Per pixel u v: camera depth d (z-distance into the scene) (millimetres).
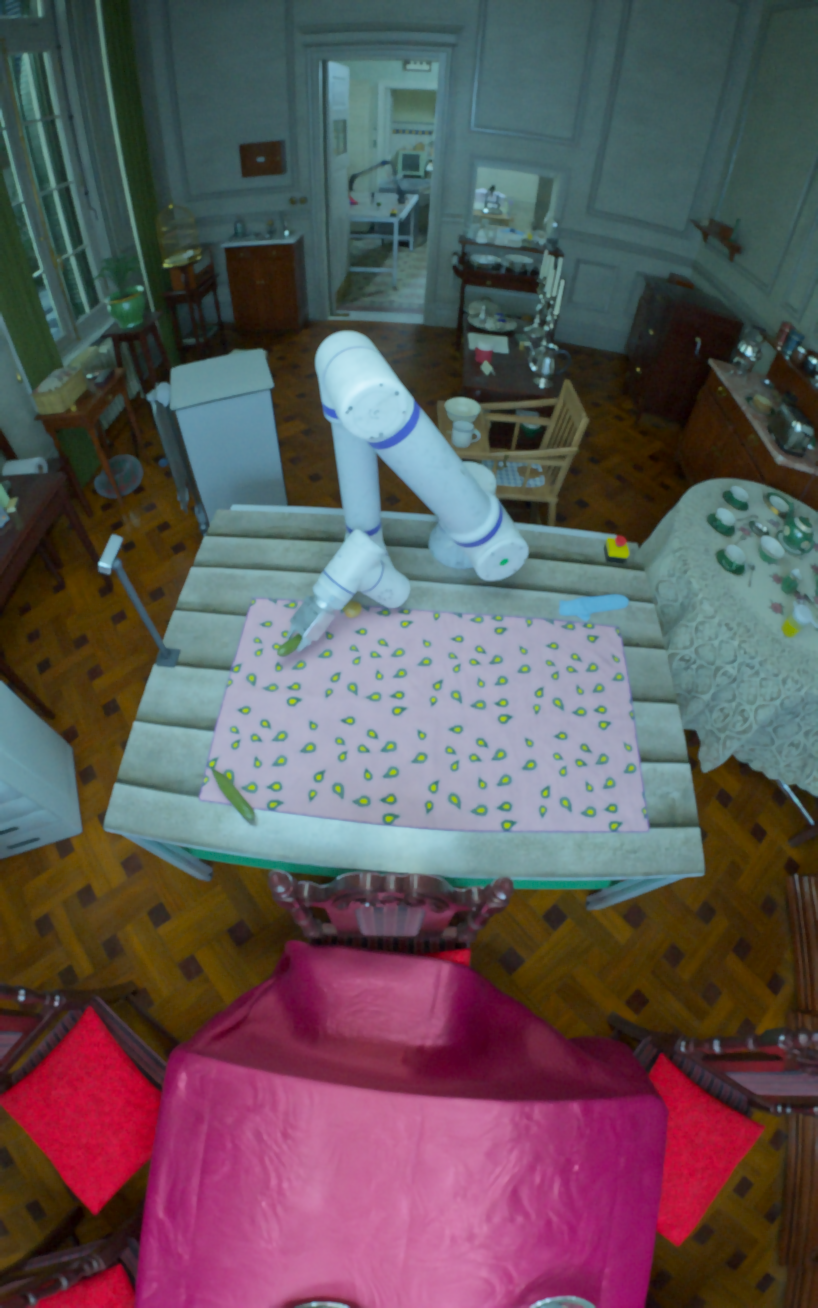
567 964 1635
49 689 2146
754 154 2326
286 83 2619
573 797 1229
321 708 1340
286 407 3473
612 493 3080
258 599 1530
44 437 2757
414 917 968
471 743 1303
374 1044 1052
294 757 1261
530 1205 688
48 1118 837
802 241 2117
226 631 1462
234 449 2210
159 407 2093
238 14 2089
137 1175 1110
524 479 2085
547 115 2739
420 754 1281
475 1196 704
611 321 4169
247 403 2050
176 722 1295
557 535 1741
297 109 2809
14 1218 892
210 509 2426
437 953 1223
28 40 1304
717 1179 812
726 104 2319
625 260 3659
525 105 2696
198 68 2436
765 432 2216
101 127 2203
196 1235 611
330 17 2170
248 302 3938
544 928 1710
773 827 1913
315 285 4135
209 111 2763
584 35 2140
